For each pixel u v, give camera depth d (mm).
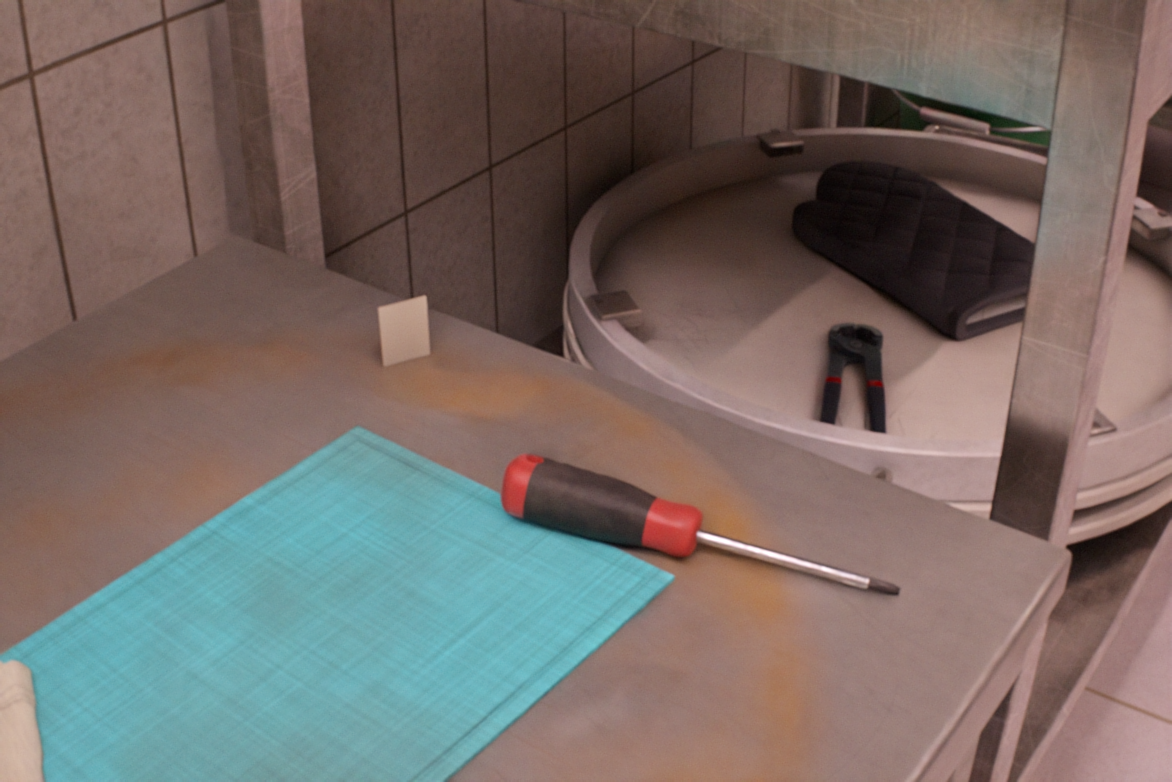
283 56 1025
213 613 684
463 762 604
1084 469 1127
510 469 730
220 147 1101
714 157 1599
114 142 1013
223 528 740
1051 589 703
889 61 790
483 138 1369
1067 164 689
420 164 1306
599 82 1498
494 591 698
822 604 692
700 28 856
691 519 711
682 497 766
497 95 1366
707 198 1597
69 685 639
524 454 743
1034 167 1581
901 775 597
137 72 1010
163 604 689
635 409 836
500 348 895
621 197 1498
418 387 858
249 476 783
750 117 1792
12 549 727
